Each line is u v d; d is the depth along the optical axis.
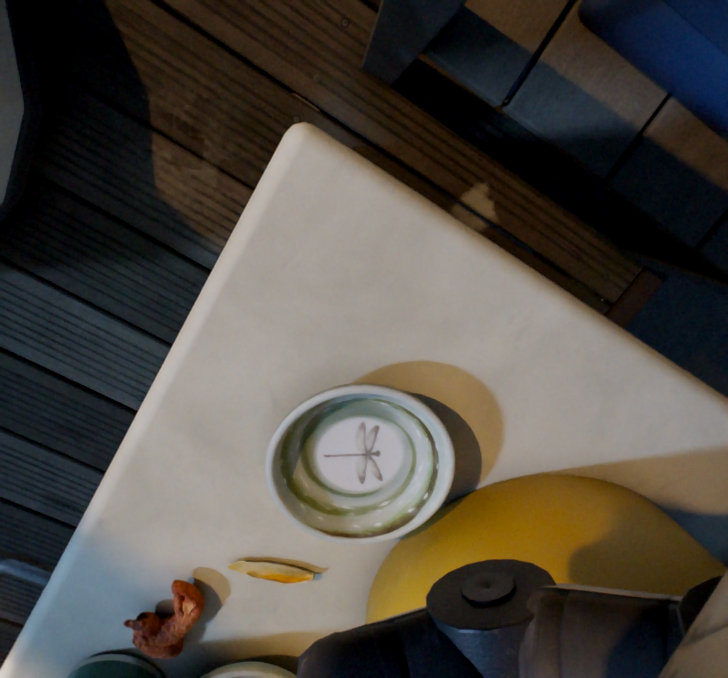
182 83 0.670
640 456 0.274
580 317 0.244
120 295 0.771
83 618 0.300
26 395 0.825
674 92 0.447
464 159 0.720
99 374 0.818
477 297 0.237
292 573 0.291
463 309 0.239
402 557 0.271
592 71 0.449
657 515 0.255
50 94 0.668
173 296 0.776
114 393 0.831
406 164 0.721
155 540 0.281
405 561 0.265
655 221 0.503
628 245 0.754
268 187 0.216
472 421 0.262
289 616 0.307
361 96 0.684
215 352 0.242
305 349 0.243
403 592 0.248
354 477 0.261
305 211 0.219
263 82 0.674
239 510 0.276
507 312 0.240
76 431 0.853
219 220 0.737
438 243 0.227
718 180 0.489
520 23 0.433
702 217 0.501
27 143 0.616
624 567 0.203
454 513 0.266
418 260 0.229
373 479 0.262
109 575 0.289
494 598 0.071
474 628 0.066
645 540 0.223
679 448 0.274
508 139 0.712
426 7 0.328
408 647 0.068
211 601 0.300
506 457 0.271
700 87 0.413
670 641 0.056
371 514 0.265
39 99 0.630
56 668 0.314
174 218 0.733
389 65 0.554
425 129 0.703
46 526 0.922
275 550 0.287
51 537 0.932
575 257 0.779
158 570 0.289
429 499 0.254
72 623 0.301
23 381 0.816
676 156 0.479
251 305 0.234
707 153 0.479
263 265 0.227
